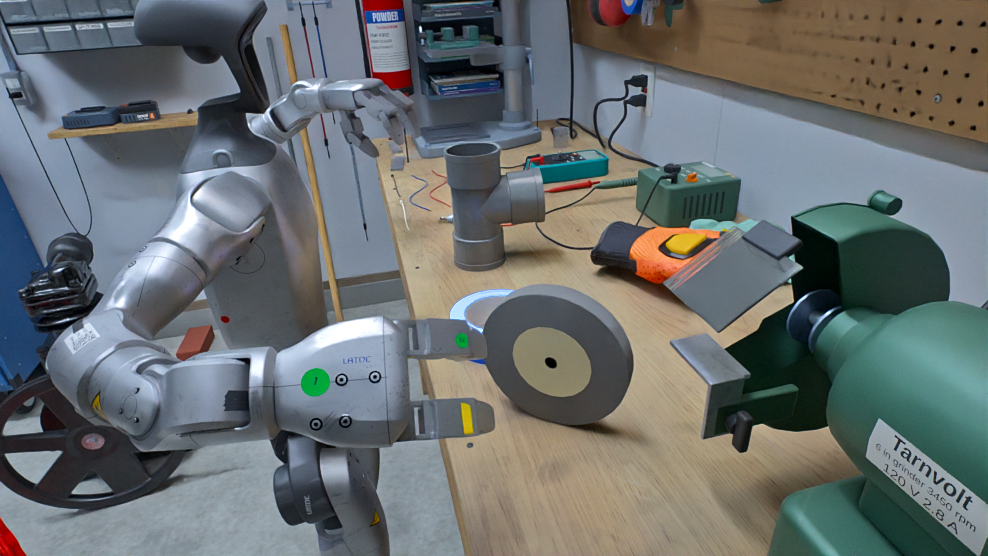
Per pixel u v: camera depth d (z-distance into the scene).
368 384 0.370
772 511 0.479
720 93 1.085
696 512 0.481
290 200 0.692
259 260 0.685
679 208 0.976
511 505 0.497
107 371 0.406
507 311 0.545
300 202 0.720
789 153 0.936
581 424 0.582
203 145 0.672
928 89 0.668
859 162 0.807
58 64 1.958
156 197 2.223
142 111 1.972
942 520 0.299
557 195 1.181
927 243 0.400
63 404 1.500
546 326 0.534
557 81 1.929
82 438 1.564
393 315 2.543
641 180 1.045
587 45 1.584
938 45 0.649
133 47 1.989
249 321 0.721
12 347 1.953
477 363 0.682
